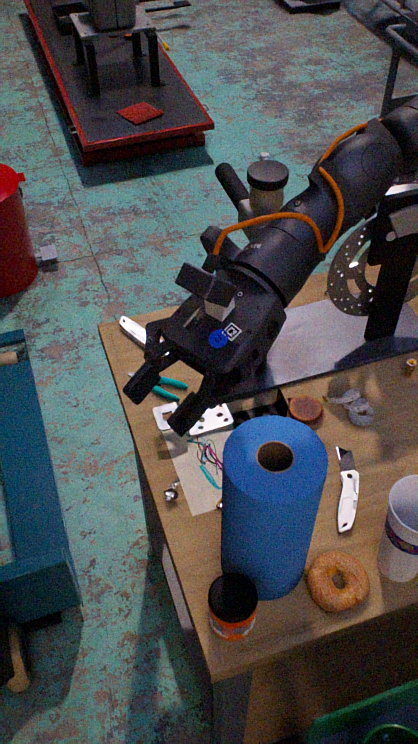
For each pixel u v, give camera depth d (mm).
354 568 942
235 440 792
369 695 1510
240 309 663
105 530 2006
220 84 3929
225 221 3035
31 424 2170
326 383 1206
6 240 2529
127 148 3365
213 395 644
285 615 925
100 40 3860
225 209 3096
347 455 1091
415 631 1605
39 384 2391
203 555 985
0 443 2120
